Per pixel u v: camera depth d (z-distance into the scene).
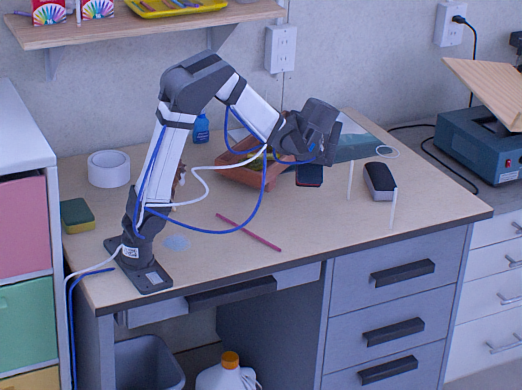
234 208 1.947
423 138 2.460
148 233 1.674
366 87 2.464
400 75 2.497
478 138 2.224
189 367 2.565
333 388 2.056
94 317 1.707
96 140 2.180
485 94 2.201
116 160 2.080
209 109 2.279
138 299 1.656
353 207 1.961
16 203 1.647
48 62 2.034
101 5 1.912
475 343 2.384
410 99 2.552
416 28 2.446
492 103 2.170
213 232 1.600
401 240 1.886
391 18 2.395
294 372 2.109
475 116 2.343
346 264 1.892
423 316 2.077
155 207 1.658
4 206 1.639
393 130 2.502
